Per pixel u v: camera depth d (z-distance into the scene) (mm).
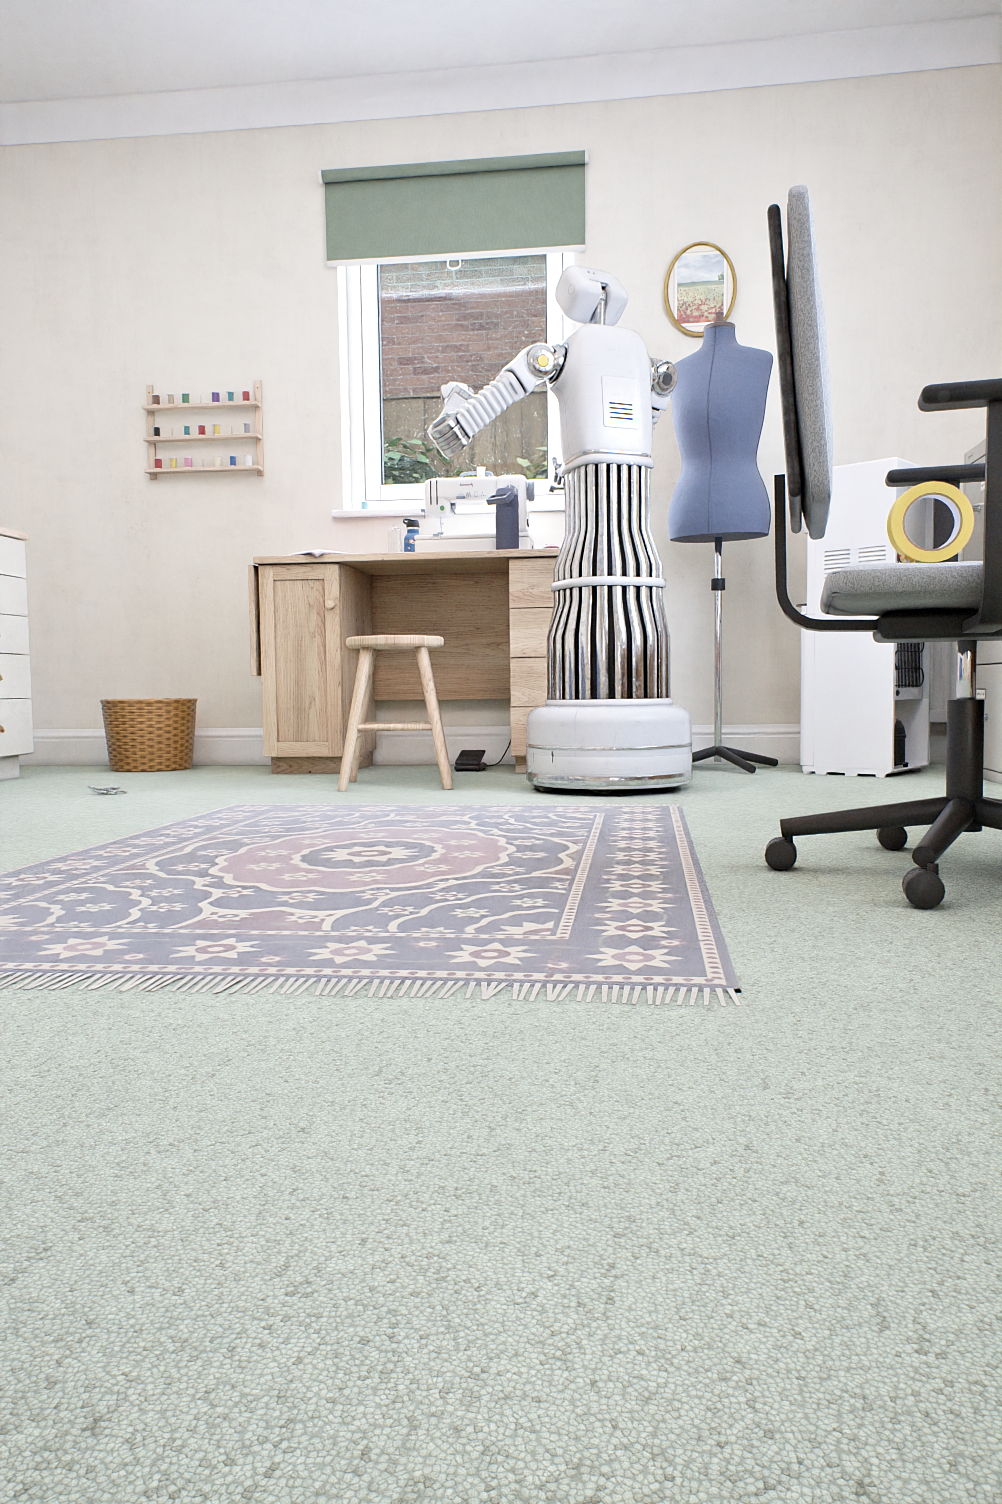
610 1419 448
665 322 3967
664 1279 550
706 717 4039
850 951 1208
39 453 4311
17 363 4299
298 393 4161
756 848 1962
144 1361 490
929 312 3849
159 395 4193
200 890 1585
